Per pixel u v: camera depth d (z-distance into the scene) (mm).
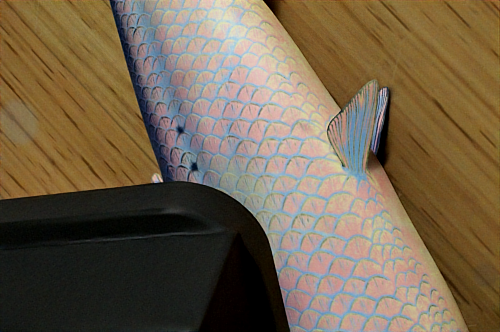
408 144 140
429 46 136
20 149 167
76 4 156
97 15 155
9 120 167
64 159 164
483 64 133
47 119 164
